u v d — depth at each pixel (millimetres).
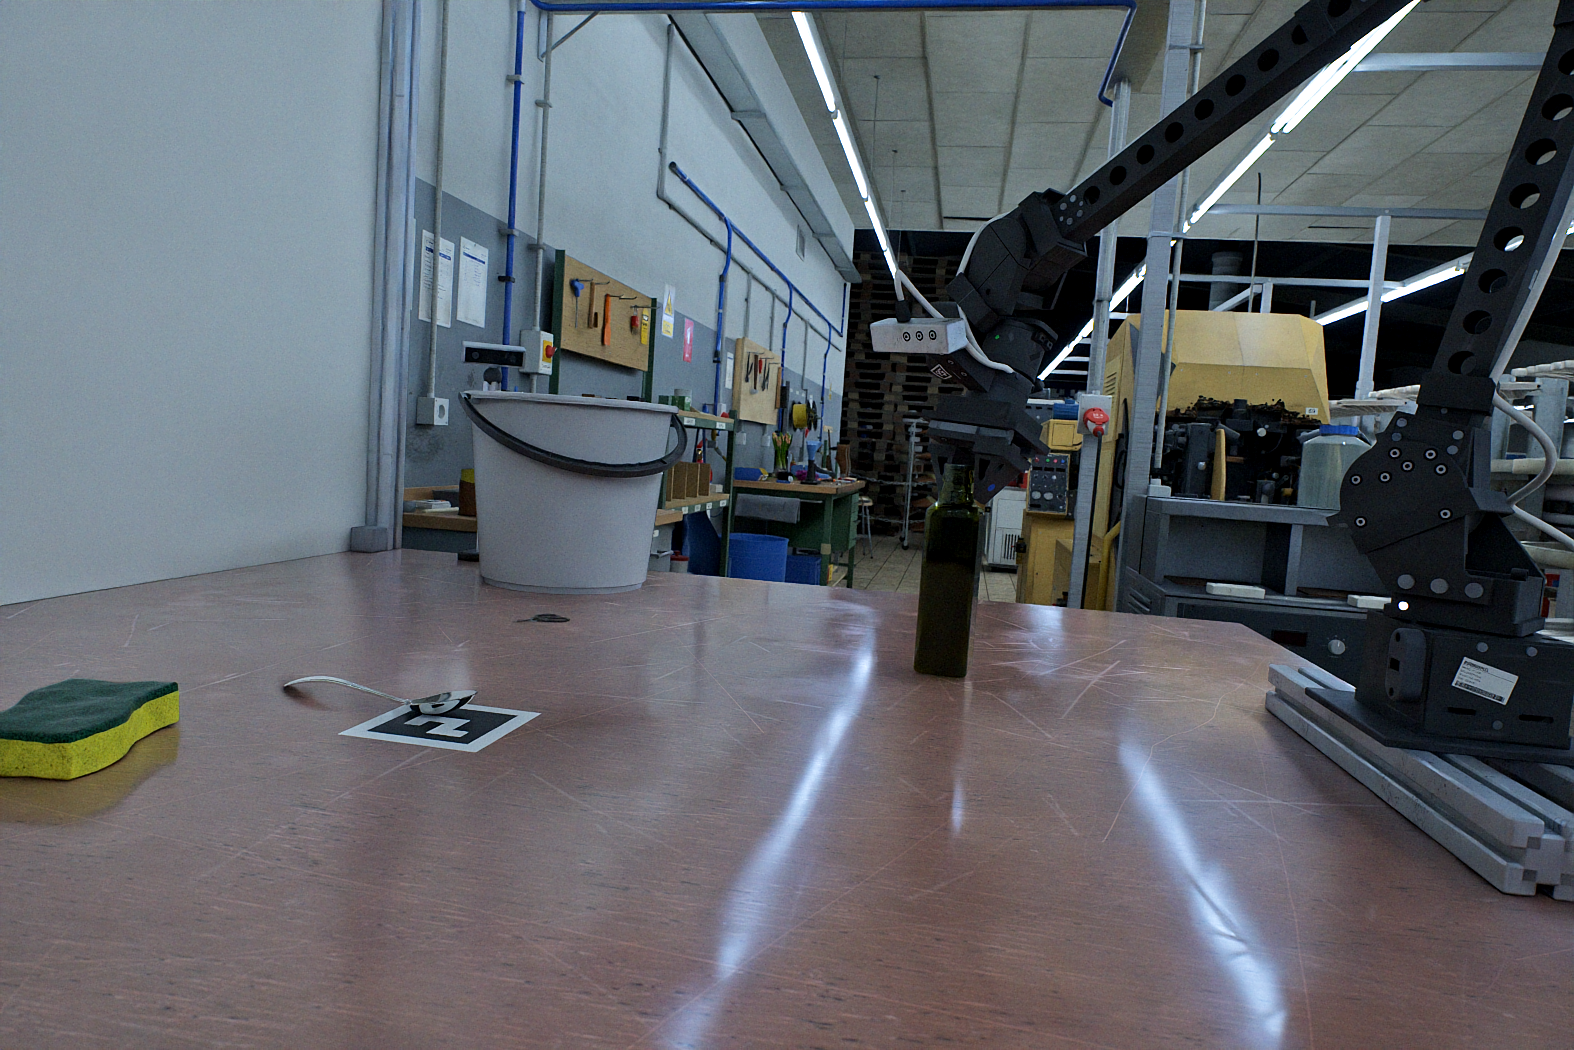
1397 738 614
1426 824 578
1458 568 632
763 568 5351
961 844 517
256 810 499
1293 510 2058
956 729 736
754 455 6833
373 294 1499
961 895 457
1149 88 6545
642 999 355
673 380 4825
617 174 3873
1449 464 636
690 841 497
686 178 4666
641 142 4111
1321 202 8924
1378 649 692
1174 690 917
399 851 463
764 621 1131
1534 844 495
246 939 377
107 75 1008
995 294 896
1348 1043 357
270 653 825
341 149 1395
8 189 914
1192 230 10278
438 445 2719
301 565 1314
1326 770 695
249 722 639
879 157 8470
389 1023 331
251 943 374
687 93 4676
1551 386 4066
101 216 1015
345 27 1382
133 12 1033
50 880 413
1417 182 8152
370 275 1488
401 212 1486
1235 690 935
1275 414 3840
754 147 6099
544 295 3308
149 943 370
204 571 1197
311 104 1324
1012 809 574
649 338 4258
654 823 517
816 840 509
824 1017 351
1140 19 2917
